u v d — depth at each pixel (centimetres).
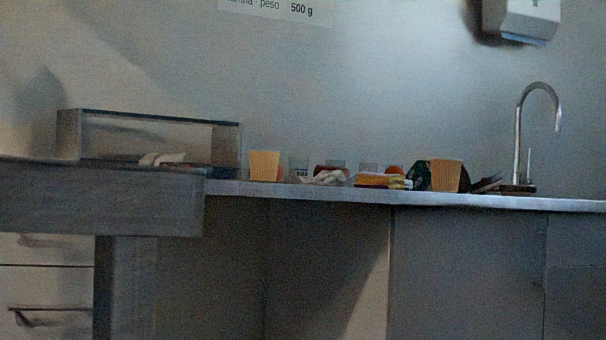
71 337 222.4
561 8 398.7
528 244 303.5
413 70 354.7
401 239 275.5
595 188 410.4
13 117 274.3
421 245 279.5
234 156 290.7
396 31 350.4
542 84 363.3
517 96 384.0
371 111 344.3
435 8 360.5
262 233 320.1
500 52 378.9
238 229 315.2
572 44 402.3
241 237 315.8
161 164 244.2
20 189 70.2
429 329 281.3
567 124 400.3
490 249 294.4
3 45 272.5
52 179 71.6
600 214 322.9
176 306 303.0
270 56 321.6
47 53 279.9
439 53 361.5
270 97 321.7
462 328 288.4
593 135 409.6
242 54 315.9
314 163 331.2
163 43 300.5
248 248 317.2
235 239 314.6
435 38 360.5
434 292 282.2
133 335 76.5
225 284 312.6
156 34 299.2
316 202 302.0
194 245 306.5
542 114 391.9
